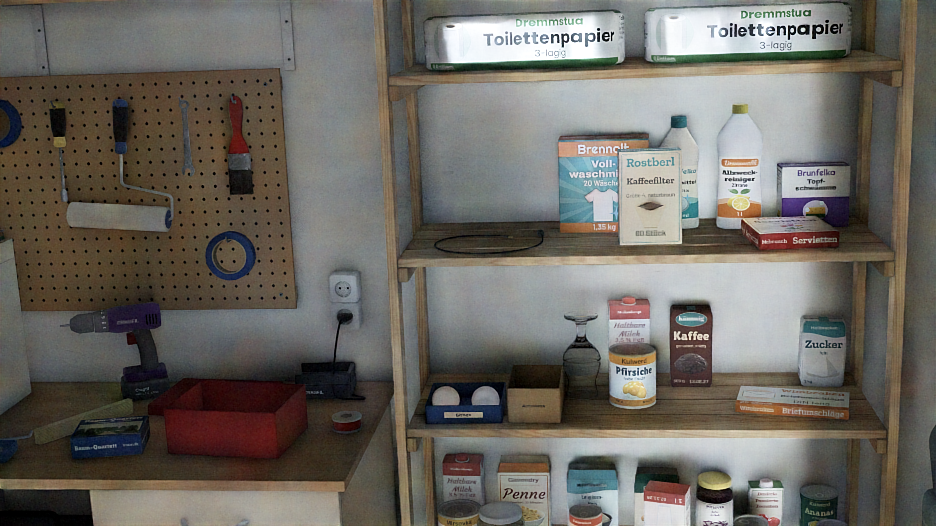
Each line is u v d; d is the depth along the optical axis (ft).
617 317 8.781
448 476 9.270
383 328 9.357
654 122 8.780
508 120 8.889
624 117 8.795
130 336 9.127
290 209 9.219
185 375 9.622
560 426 8.106
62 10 9.055
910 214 8.328
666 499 8.454
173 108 9.071
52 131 9.074
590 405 8.486
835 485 9.259
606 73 7.488
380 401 8.936
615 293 9.100
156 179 9.212
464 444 9.504
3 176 9.337
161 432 8.474
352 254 9.248
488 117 8.900
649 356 8.338
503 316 9.233
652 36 7.805
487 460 9.514
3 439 8.421
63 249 9.421
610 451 9.389
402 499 8.263
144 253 9.358
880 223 8.773
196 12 8.952
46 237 9.413
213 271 9.183
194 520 7.735
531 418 8.181
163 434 8.434
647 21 7.824
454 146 8.975
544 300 9.170
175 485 7.635
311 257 9.288
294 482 7.543
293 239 9.271
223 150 9.104
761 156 8.316
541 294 9.162
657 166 7.911
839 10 7.565
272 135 9.038
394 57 8.873
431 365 9.384
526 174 8.966
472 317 9.261
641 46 8.668
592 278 9.092
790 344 9.047
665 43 7.768
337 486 7.518
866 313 8.933
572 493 9.142
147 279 9.404
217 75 8.979
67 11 9.053
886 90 8.558
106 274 9.430
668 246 7.951
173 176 9.192
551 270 9.112
